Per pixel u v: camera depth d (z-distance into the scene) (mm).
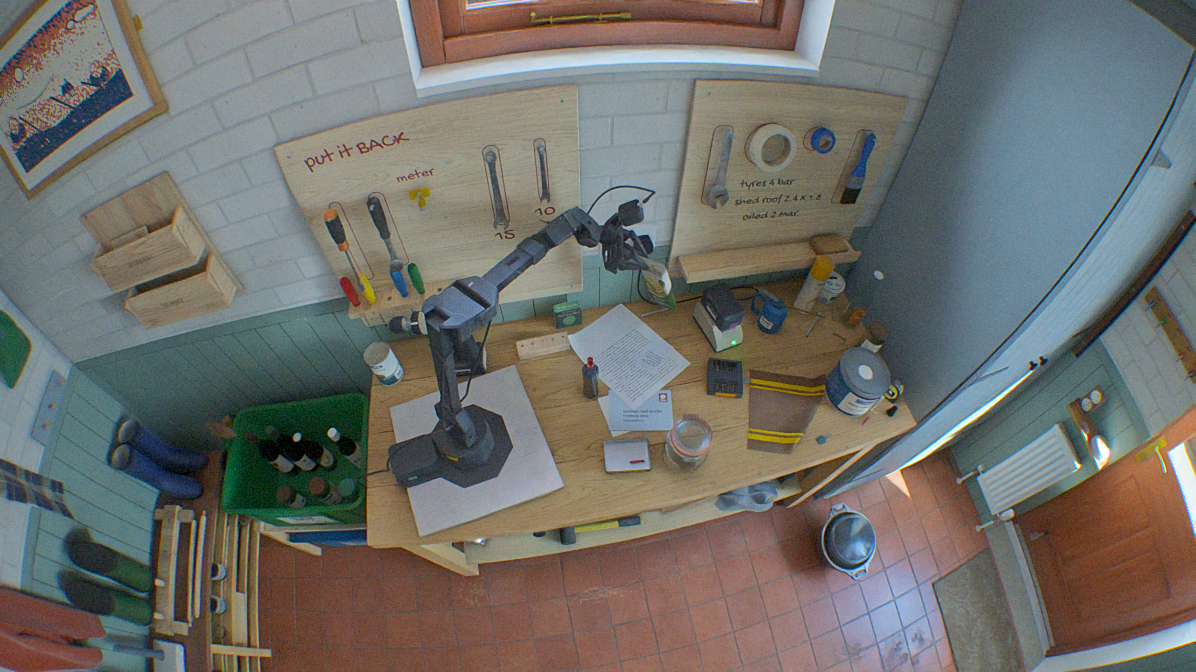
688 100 843
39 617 414
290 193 809
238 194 765
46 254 617
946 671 1221
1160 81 231
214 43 505
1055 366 1210
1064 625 1053
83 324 845
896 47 753
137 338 974
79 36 328
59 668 414
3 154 353
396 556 1686
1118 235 488
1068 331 908
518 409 1113
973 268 868
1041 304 669
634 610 1574
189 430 1438
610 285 1264
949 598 1430
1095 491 1062
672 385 1169
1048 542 1305
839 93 842
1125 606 717
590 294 1279
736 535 1745
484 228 1003
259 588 1518
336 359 1281
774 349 1231
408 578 1631
